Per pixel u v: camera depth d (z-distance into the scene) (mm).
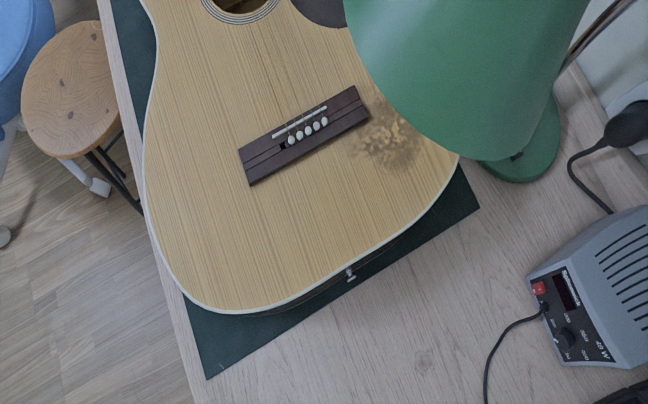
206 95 437
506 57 157
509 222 513
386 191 408
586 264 416
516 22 149
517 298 488
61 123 860
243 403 459
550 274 447
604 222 460
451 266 499
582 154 496
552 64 166
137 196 1440
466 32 156
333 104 425
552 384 460
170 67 446
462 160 535
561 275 432
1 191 1448
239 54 450
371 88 438
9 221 1417
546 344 472
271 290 383
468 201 516
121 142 1496
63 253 1386
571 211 516
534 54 157
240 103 434
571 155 537
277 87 439
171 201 406
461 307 486
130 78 566
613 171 500
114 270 1371
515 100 170
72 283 1358
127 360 1293
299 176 412
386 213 402
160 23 462
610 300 406
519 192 523
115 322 1325
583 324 418
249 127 427
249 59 448
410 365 469
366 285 493
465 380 464
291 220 400
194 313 482
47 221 1416
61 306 1337
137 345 1306
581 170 531
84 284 1357
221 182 411
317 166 415
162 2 469
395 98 179
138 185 528
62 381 1272
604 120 496
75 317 1327
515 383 461
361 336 478
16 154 1487
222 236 396
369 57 182
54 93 881
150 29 587
